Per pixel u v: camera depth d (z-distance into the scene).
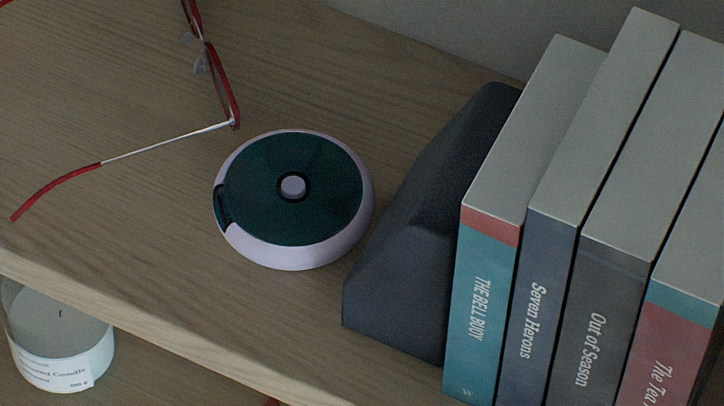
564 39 0.879
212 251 1.020
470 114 0.923
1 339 1.354
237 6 1.120
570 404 0.910
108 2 1.120
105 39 1.104
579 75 0.867
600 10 1.011
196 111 1.074
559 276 0.831
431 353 0.970
